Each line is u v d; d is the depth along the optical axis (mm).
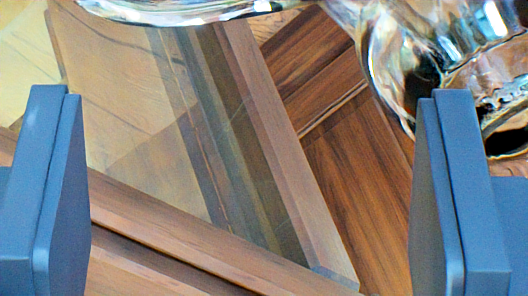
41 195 181
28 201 180
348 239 1825
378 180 1829
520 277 174
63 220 187
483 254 166
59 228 183
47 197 183
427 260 187
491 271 164
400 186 1800
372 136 1866
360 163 1862
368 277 1778
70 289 194
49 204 182
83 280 209
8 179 185
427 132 190
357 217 1829
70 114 198
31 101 199
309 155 1932
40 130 193
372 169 1844
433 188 181
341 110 1931
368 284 1774
